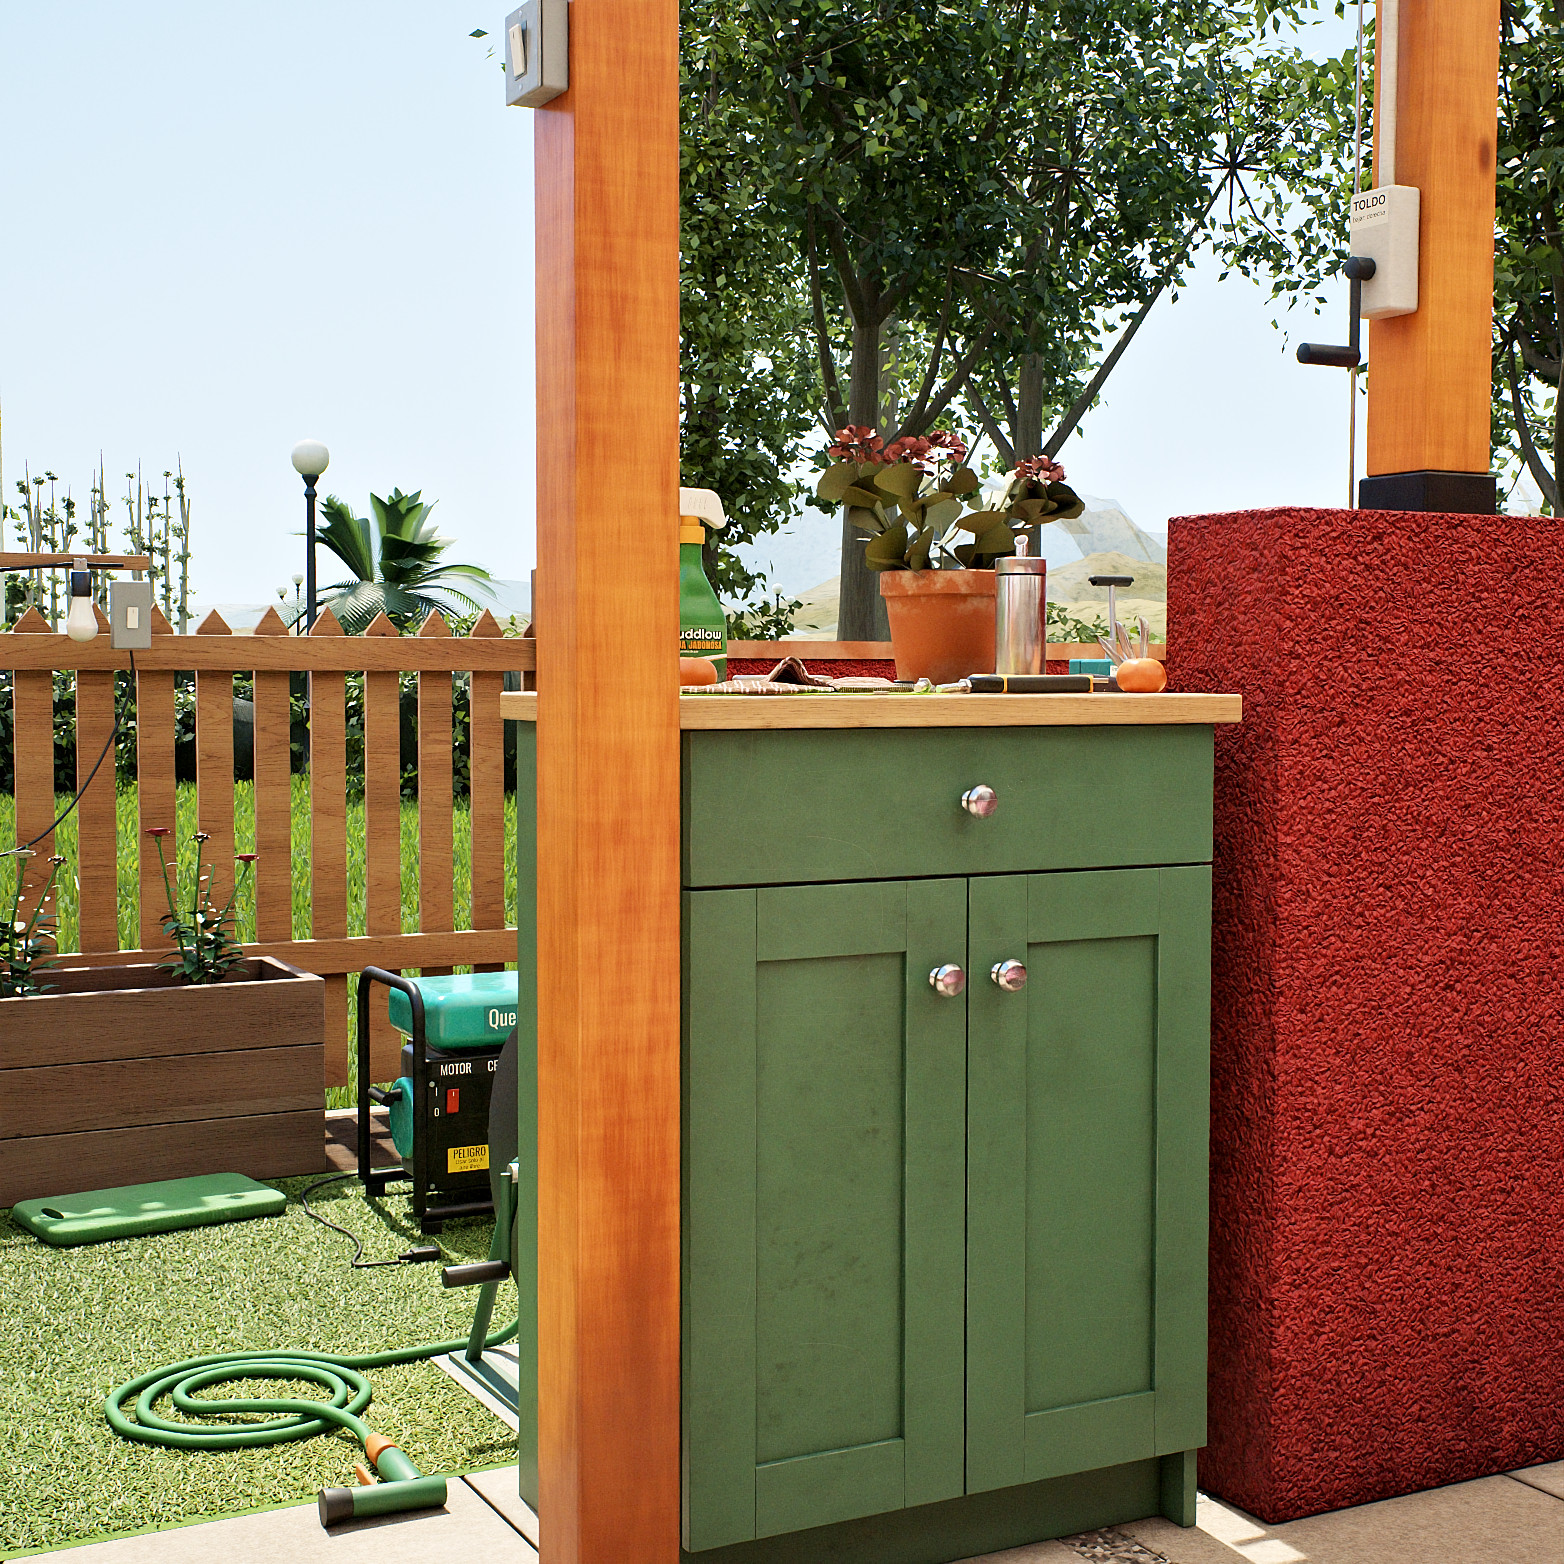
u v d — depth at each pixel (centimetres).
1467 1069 249.3
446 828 462.7
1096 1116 228.6
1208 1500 246.3
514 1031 281.5
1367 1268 243.5
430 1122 362.4
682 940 206.1
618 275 190.7
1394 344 253.0
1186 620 247.7
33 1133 378.7
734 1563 216.5
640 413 192.2
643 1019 195.0
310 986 400.4
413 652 454.4
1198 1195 234.4
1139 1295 232.2
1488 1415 253.1
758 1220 210.3
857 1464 215.8
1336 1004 239.7
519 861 242.3
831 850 211.3
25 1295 325.5
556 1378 198.3
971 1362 221.6
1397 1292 245.7
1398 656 241.6
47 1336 304.9
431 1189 363.0
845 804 211.8
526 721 239.6
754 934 207.8
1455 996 247.9
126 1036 385.3
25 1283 331.8
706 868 205.1
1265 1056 237.5
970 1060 219.9
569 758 192.6
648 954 194.9
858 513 248.1
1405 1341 246.6
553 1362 198.8
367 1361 290.8
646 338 192.2
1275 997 236.0
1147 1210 232.3
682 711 201.0
